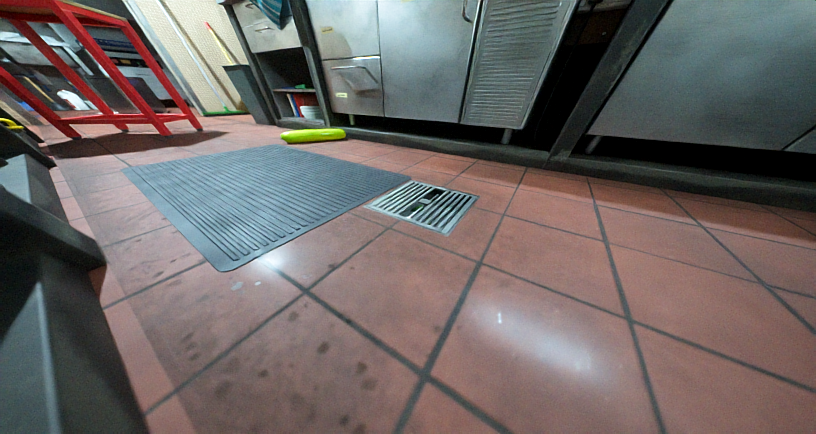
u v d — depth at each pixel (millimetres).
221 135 1277
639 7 477
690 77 514
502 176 726
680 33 484
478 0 625
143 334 239
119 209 483
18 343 173
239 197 540
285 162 808
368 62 927
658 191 633
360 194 572
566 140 703
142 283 302
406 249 378
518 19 615
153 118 1093
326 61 1038
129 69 2541
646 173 652
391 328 251
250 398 191
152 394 193
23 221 259
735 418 186
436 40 742
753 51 452
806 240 425
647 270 343
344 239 400
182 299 280
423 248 381
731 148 866
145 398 190
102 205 498
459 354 227
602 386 204
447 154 977
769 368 221
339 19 876
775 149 515
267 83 1390
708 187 600
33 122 1464
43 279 234
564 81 1004
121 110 2138
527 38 630
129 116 1271
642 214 508
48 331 183
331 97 1168
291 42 1057
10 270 241
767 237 432
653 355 230
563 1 552
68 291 246
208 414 181
